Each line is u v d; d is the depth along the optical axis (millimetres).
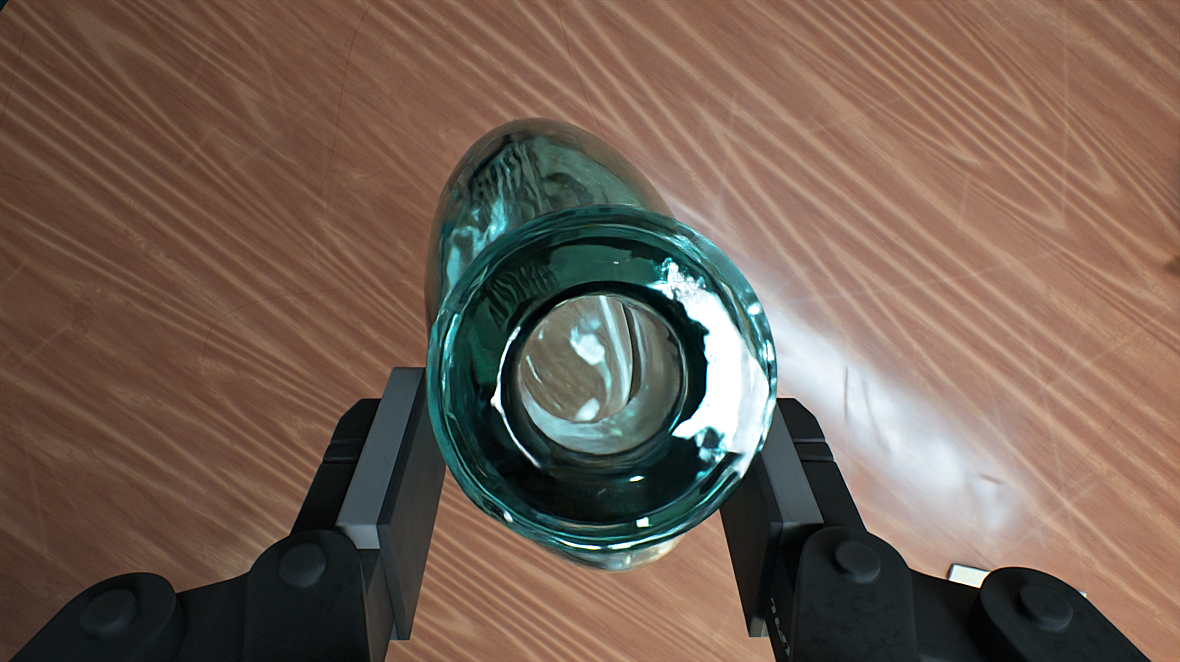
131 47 478
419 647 524
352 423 113
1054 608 77
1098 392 516
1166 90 495
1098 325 511
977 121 495
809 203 498
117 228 489
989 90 493
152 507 509
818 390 511
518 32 482
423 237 494
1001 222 502
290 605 79
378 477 97
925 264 504
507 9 480
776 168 495
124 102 481
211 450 506
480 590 520
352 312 498
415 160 489
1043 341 511
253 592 80
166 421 503
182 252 492
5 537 509
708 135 492
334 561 84
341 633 76
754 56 487
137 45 477
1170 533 528
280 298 496
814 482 103
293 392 503
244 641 75
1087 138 497
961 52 490
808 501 94
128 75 479
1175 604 533
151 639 75
